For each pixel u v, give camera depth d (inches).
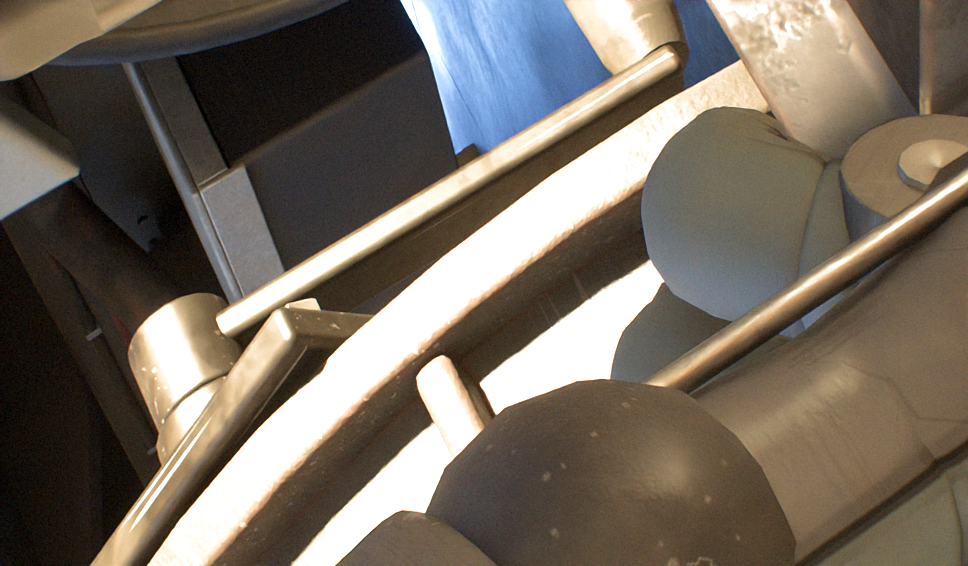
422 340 27.32
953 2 17.12
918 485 6.44
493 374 27.61
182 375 30.55
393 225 31.17
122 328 185.97
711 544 6.16
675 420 6.36
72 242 164.98
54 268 176.80
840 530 6.37
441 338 27.31
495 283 27.18
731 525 6.19
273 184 131.49
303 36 131.61
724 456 6.32
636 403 6.36
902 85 21.60
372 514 27.91
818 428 6.49
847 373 6.59
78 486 179.59
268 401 28.07
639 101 31.59
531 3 233.50
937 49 17.45
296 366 27.85
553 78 239.50
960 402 6.58
